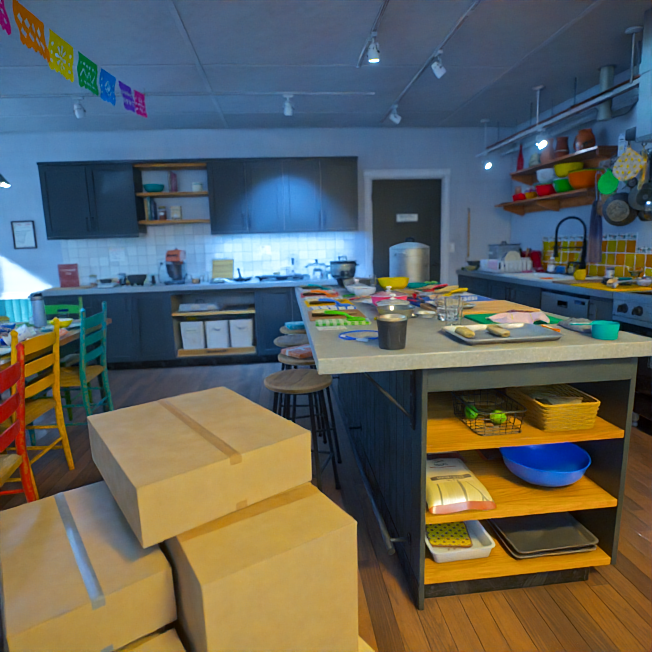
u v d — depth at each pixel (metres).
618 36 2.990
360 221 5.423
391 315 1.478
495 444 1.485
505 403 1.817
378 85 3.856
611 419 1.584
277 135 5.165
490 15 2.685
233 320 4.944
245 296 5.435
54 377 2.548
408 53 3.212
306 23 2.732
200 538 1.119
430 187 5.430
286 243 5.377
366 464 2.523
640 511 2.084
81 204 4.797
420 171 5.370
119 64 3.236
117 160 4.737
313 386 2.031
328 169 4.973
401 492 1.751
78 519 1.368
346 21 2.721
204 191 4.942
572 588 1.638
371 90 3.979
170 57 3.153
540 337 1.448
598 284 3.291
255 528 1.154
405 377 1.617
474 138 5.376
